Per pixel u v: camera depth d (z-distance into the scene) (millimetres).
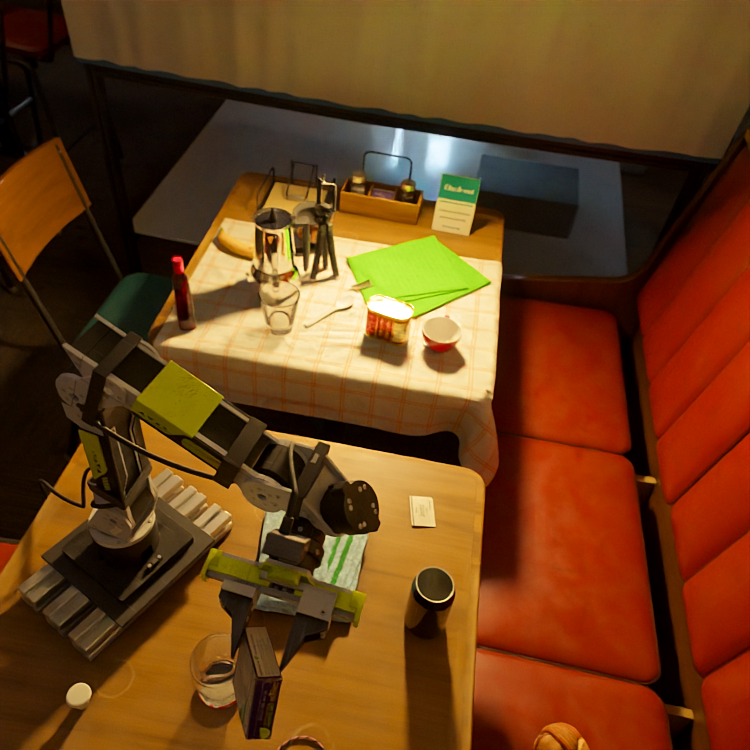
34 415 2343
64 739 989
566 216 2776
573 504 1654
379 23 1944
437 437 2382
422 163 3197
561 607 1476
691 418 1582
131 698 1029
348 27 1960
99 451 894
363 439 2355
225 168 3057
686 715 1443
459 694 1060
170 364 823
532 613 1466
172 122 3781
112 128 2403
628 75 1902
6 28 2831
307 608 780
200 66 2135
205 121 3815
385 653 1095
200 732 1003
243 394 1592
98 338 800
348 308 1659
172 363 825
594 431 1830
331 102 2131
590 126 2004
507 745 1288
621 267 2730
